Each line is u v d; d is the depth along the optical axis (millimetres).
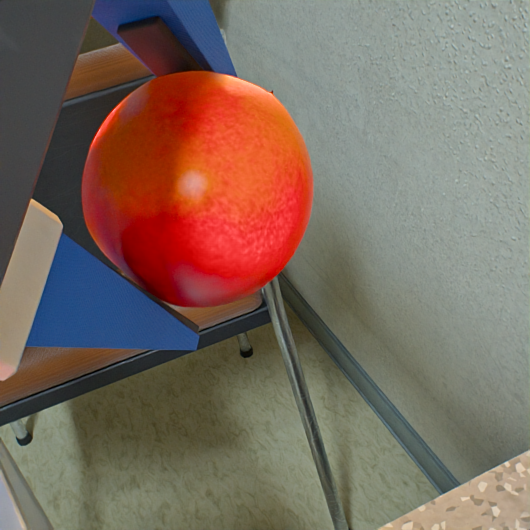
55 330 104
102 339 114
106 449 1435
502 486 201
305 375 1497
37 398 941
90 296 111
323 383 1472
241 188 120
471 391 1005
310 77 1092
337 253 1280
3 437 1507
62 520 1327
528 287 781
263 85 1296
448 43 744
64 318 106
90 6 88
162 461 1389
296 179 127
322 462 1115
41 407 951
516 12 638
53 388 944
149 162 120
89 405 1534
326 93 1061
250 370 1534
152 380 1560
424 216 931
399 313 1129
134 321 121
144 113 124
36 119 80
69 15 85
